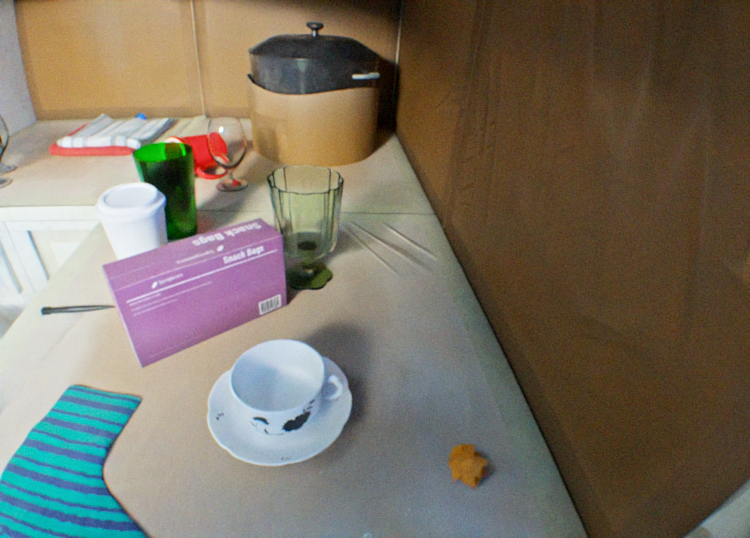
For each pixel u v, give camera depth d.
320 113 0.910
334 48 0.881
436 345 0.511
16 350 0.439
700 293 0.231
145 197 0.528
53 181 0.825
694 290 0.235
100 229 0.675
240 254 0.461
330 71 0.871
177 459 0.360
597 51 0.319
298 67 0.858
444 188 0.765
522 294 0.462
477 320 0.556
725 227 0.212
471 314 0.566
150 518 0.313
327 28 1.166
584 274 0.342
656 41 0.257
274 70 0.874
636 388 0.286
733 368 0.208
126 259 0.422
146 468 0.349
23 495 0.304
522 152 0.463
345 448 0.387
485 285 0.572
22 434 0.355
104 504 0.313
